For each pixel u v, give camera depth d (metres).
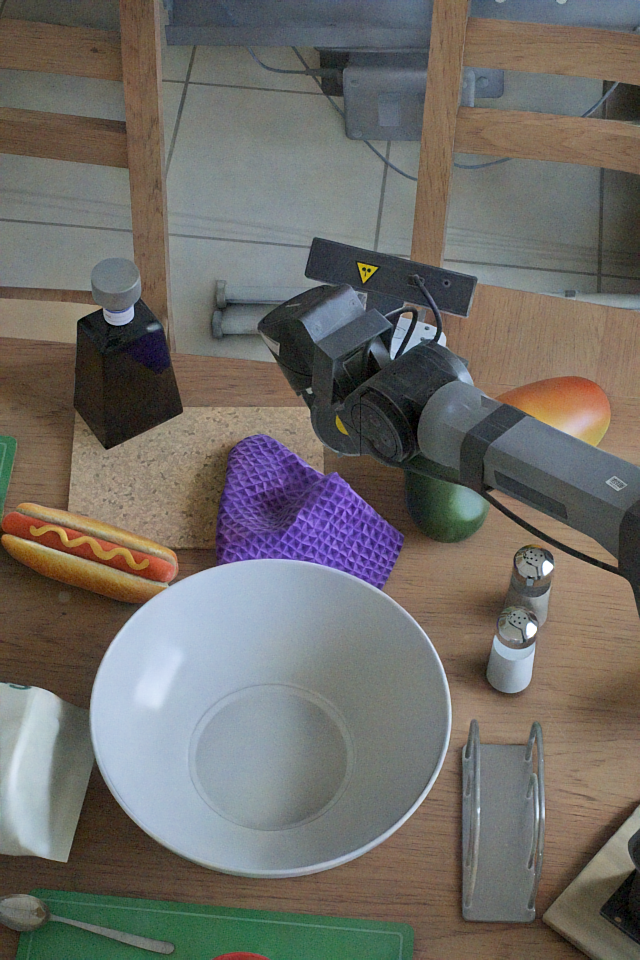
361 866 1.479
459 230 2.905
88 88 3.072
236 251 2.870
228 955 1.327
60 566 1.595
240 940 1.435
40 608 1.610
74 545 1.590
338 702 1.546
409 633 1.516
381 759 1.508
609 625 1.612
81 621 1.603
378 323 1.324
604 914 1.442
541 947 1.443
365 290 1.431
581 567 1.646
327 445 1.377
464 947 1.442
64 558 1.592
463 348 2.173
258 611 1.560
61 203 2.922
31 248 2.866
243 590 1.553
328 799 1.503
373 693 1.537
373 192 2.948
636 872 1.424
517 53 1.969
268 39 2.266
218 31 2.261
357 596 1.539
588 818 1.507
